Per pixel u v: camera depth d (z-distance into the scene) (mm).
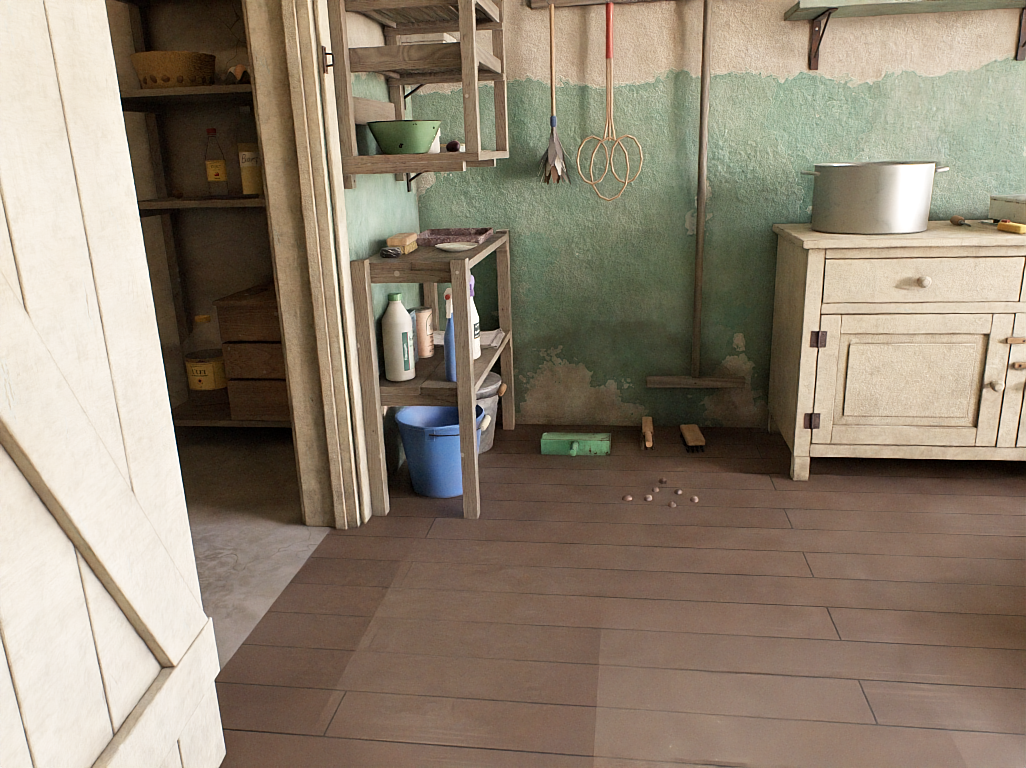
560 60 2598
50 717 879
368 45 2248
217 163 2718
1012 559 1911
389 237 2458
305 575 1949
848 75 2493
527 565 1960
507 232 2728
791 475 2415
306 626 1737
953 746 1333
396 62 1967
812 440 2349
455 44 1940
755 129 2574
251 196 2577
